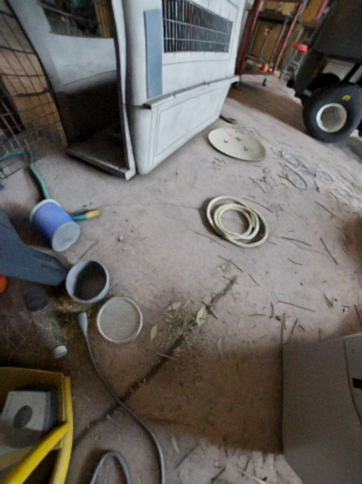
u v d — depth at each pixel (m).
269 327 0.476
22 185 0.622
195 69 0.512
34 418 0.242
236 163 0.827
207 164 0.791
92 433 0.297
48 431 0.246
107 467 0.271
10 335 0.366
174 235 0.585
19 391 0.257
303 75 1.065
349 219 0.768
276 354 0.440
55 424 0.265
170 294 0.492
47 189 0.622
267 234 0.621
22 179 0.639
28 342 0.370
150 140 0.566
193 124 0.799
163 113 0.541
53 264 0.435
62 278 0.414
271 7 3.585
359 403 0.197
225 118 1.060
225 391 0.386
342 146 1.335
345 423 0.208
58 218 0.451
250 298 0.512
